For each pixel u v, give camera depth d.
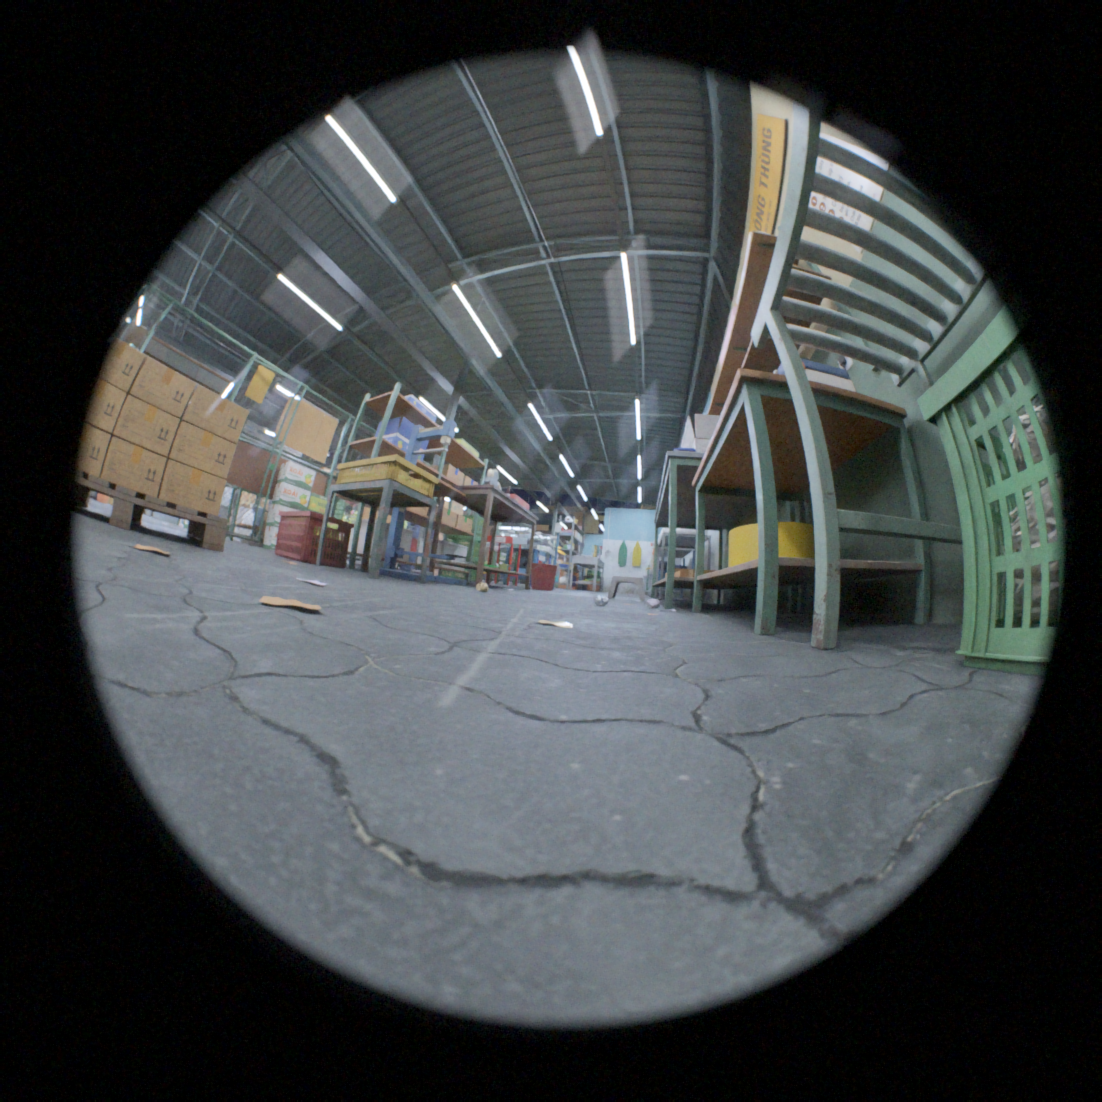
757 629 0.510
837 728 0.097
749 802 0.063
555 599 1.553
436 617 0.445
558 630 0.482
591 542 14.100
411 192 1.650
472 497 2.535
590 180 1.669
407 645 0.247
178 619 0.084
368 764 0.070
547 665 0.258
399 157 1.007
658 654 0.335
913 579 0.465
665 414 5.704
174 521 2.455
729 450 0.951
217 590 0.195
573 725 0.138
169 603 0.091
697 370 4.062
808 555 0.795
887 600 0.576
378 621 0.323
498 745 0.109
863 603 0.705
